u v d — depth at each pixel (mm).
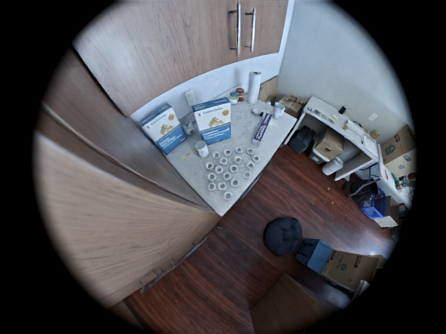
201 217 298
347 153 1171
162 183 134
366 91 732
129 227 79
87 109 56
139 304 684
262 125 739
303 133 1606
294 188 1433
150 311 654
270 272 936
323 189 1375
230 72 805
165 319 619
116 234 68
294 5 606
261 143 729
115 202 56
